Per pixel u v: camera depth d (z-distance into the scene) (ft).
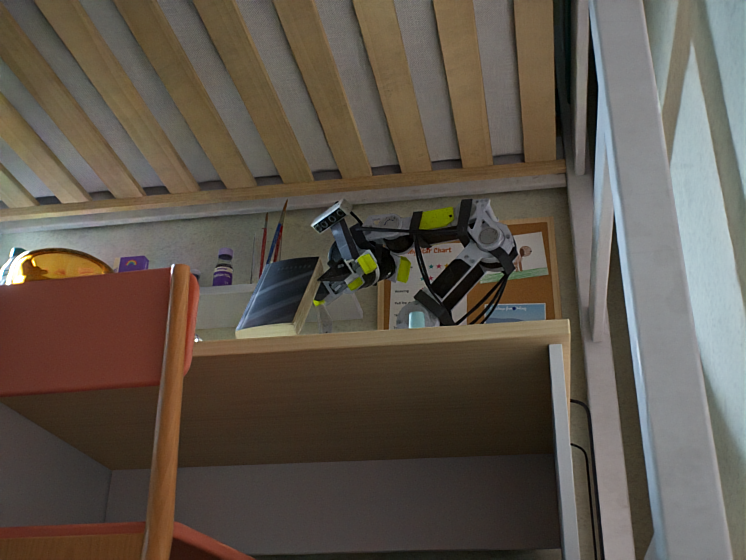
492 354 4.274
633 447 5.861
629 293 2.848
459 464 5.747
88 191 7.275
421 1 5.374
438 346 4.197
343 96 6.073
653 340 2.743
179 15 5.501
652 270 2.850
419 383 4.624
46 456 5.360
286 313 4.917
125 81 5.965
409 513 5.658
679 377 2.676
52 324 3.798
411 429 5.291
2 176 6.978
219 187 7.195
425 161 6.732
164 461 3.356
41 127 6.516
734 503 3.182
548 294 6.412
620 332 6.240
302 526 5.738
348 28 5.582
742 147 2.691
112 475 6.127
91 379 3.629
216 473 6.004
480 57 5.802
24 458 5.133
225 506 5.887
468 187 6.787
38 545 3.361
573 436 5.962
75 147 6.628
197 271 6.564
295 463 5.941
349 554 5.859
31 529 3.497
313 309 6.501
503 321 6.372
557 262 6.573
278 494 5.863
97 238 7.401
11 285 3.945
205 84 6.071
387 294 6.636
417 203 7.019
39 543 3.364
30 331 3.807
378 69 5.827
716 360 3.320
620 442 5.647
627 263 2.884
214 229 7.239
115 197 7.228
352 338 4.237
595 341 5.967
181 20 5.538
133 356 3.634
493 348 4.210
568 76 6.615
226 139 6.518
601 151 4.167
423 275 5.278
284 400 4.875
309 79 5.922
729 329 3.057
